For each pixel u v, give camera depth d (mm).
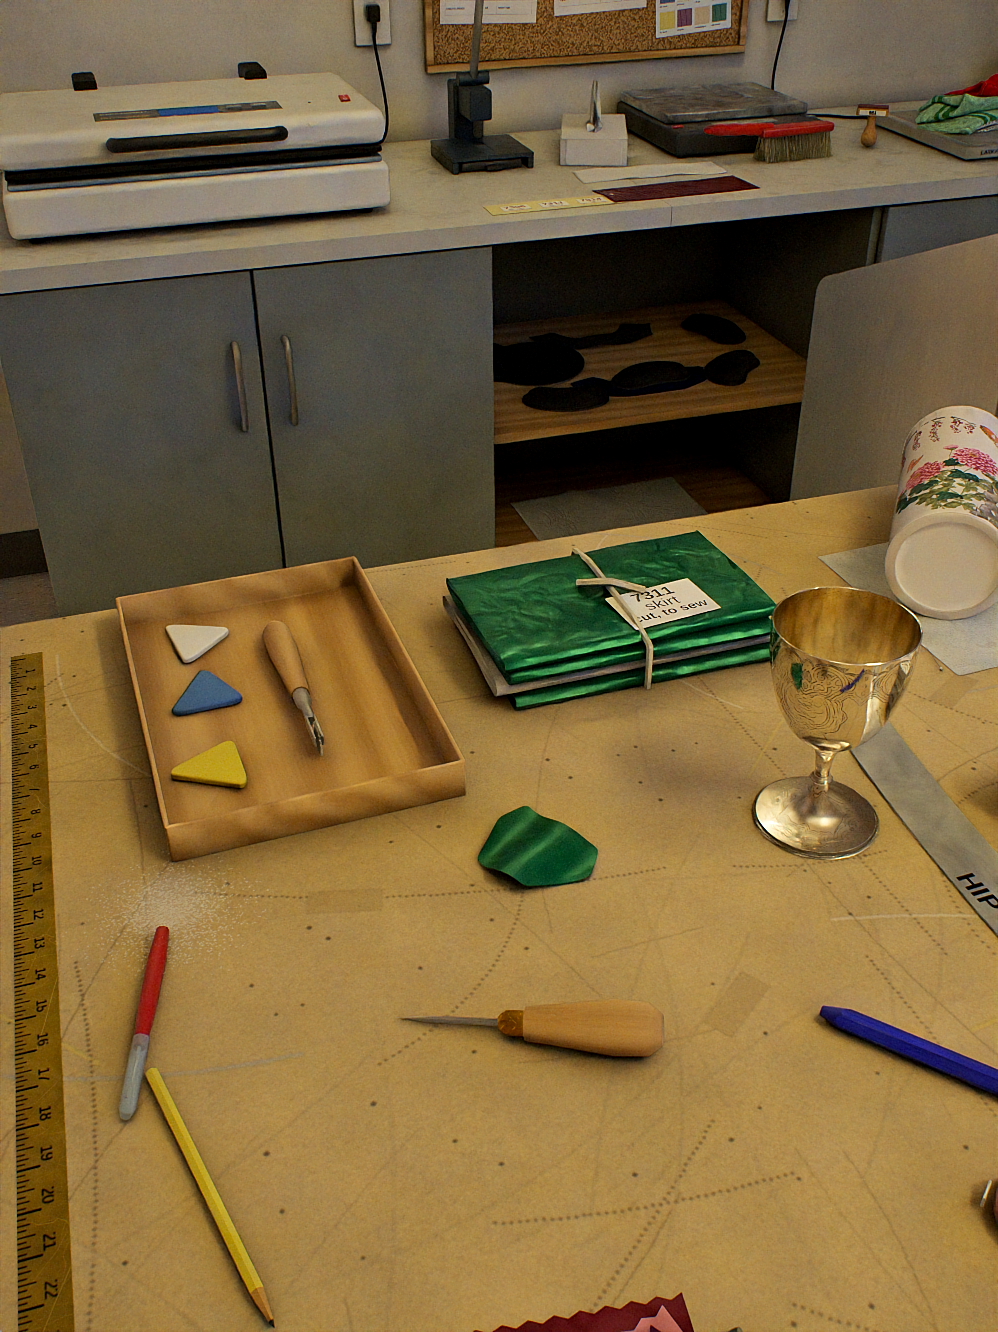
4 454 2810
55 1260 621
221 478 2305
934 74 2987
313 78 2392
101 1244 628
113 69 2483
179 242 2121
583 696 994
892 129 2716
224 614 1094
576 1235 630
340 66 2600
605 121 2605
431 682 1015
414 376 2312
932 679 1013
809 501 1262
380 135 2178
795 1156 665
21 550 2933
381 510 2434
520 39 2664
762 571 1152
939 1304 600
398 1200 646
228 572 2407
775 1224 634
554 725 968
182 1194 649
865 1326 592
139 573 2354
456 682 1015
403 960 777
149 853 856
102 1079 707
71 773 925
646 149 2624
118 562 2331
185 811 886
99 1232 633
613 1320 594
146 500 2285
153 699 994
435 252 2205
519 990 757
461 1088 701
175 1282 611
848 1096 694
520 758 936
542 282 2931
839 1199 644
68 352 2111
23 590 2900
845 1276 611
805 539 1200
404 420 2351
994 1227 631
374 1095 697
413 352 2287
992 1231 630
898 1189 649
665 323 2949
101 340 2116
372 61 2613
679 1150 668
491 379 2359
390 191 2372
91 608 2363
